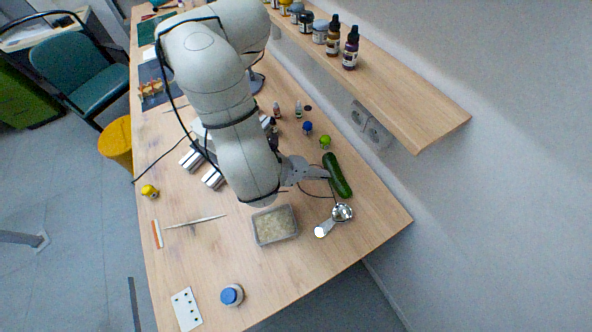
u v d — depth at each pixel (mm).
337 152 674
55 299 1025
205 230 545
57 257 1158
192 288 465
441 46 301
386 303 1027
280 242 525
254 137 296
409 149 290
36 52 1229
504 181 293
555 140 214
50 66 1306
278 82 880
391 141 505
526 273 304
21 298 1026
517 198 282
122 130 1235
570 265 242
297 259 501
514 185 280
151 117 791
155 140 724
